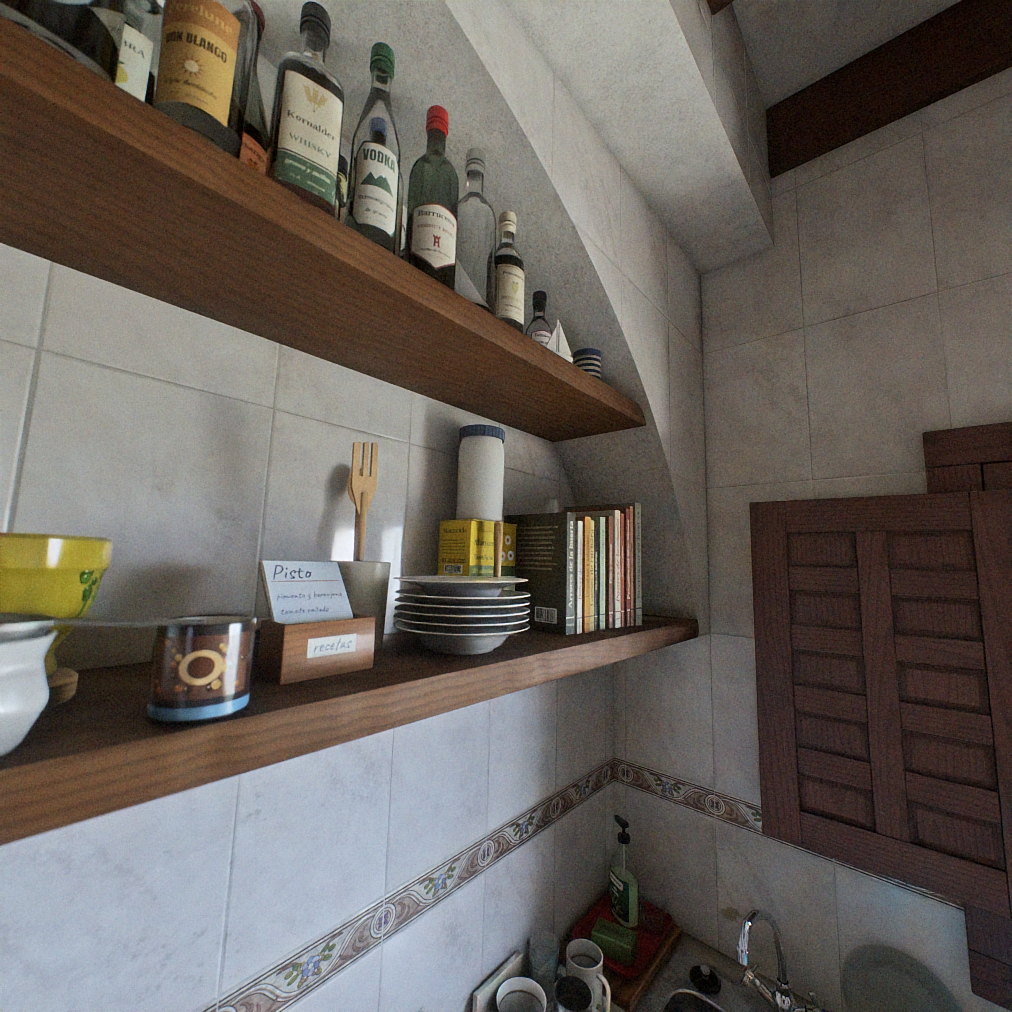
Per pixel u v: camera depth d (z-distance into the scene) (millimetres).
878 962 962
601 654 815
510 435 1120
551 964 1079
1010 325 939
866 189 1130
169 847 573
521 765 1076
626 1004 992
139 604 565
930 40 1055
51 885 495
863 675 968
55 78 336
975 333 972
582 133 887
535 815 1102
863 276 1114
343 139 822
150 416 585
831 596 1014
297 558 714
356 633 555
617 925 1140
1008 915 806
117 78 440
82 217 454
